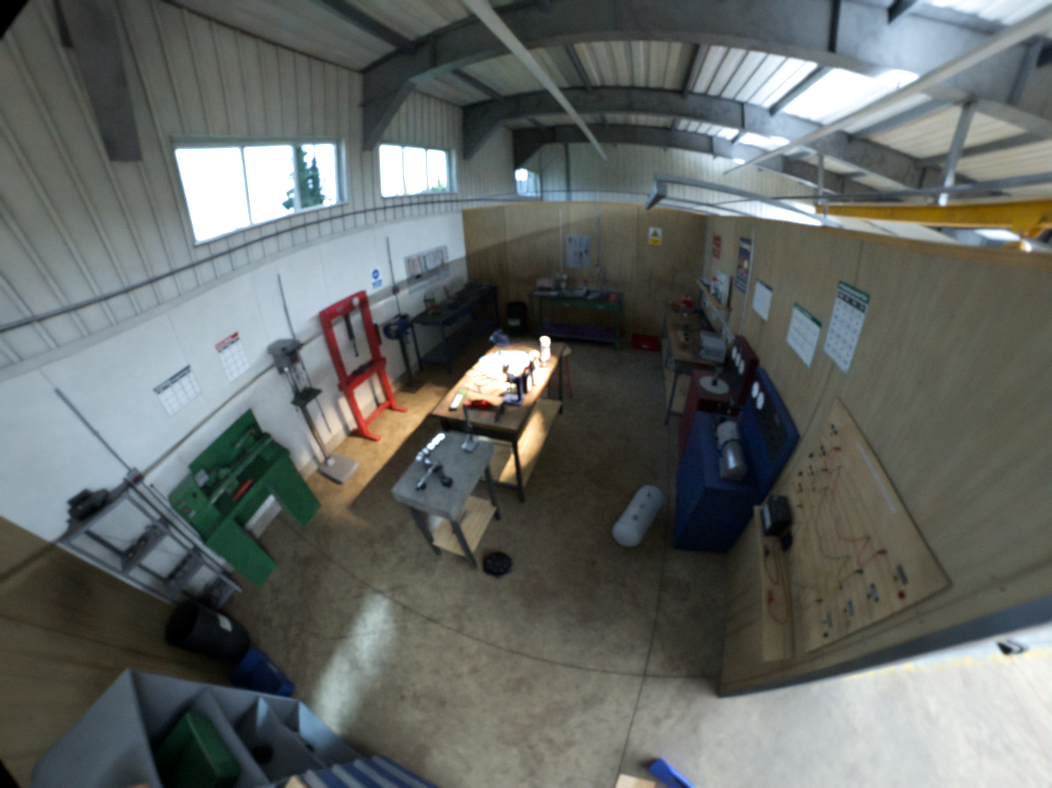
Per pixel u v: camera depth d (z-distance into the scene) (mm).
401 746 872
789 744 627
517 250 5373
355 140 2351
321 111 1681
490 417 2368
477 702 1250
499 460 2977
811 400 1289
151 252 801
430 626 1738
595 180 8266
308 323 2726
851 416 871
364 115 2214
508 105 3781
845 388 946
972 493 233
